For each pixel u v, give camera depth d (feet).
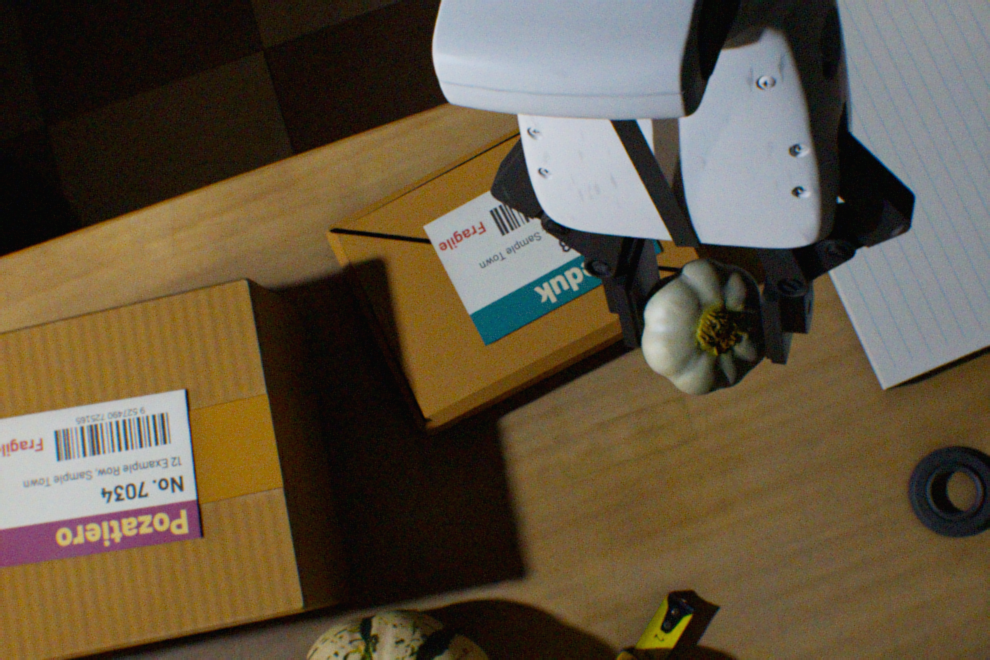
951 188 2.261
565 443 2.322
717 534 2.268
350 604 2.329
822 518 2.250
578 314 2.235
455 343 2.254
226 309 2.123
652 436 2.305
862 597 2.224
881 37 2.312
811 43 1.240
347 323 2.401
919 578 2.217
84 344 2.145
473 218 2.276
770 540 2.256
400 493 2.345
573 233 1.593
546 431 2.329
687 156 1.350
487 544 2.314
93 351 2.141
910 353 2.231
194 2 5.738
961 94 2.281
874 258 2.261
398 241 2.291
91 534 2.094
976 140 2.267
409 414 2.363
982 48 2.288
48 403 2.138
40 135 5.740
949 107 2.281
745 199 1.384
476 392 2.239
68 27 5.796
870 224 1.441
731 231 1.438
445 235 2.278
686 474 2.288
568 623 2.278
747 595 2.248
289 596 2.046
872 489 2.246
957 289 2.236
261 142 5.611
